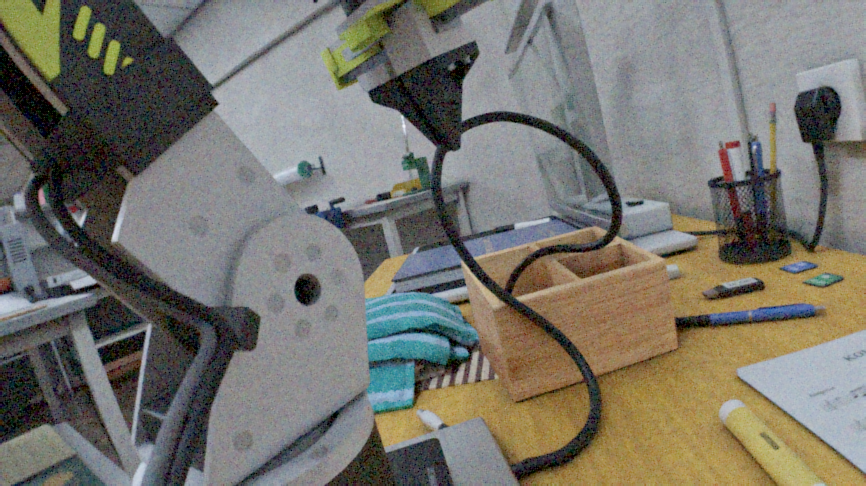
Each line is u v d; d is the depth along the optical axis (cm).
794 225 53.0
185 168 13.1
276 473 13.4
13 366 246.3
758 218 47.3
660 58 78.1
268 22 269.1
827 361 25.7
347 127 261.3
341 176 274.0
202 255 13.2
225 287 13.7
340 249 17.2
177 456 8.2
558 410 30.2
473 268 29.7
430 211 242.7
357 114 254.6
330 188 282.1
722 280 45.3
